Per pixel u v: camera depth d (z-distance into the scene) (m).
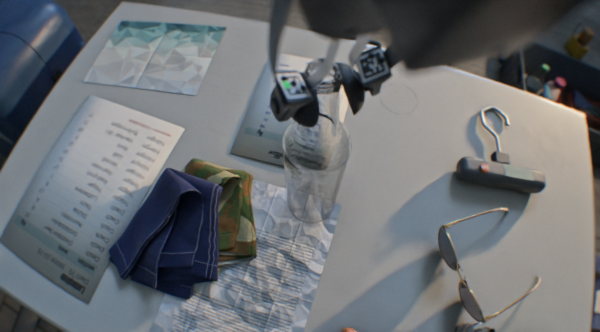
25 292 0.407
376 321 0.411
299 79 0.212
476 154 0.518
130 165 0.499
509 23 0.059
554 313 0.406
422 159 0.513
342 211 0.476
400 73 0.587
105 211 0.465
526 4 0.051
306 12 0.112
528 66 1.444
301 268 0.440
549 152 0.523
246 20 0.642
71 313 0.400
